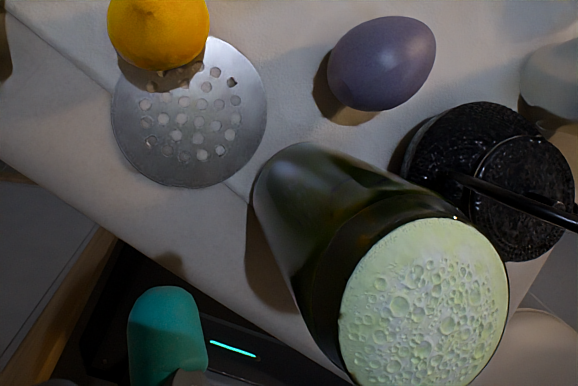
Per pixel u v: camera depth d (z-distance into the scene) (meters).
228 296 0.238
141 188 0.223
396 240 0.103
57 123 0.213
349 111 0.244
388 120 0.249
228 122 0.229
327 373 0.307
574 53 0.228
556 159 0.196
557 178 0.196
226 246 0.231
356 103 0.201
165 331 0.083
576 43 0.234
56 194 0.226
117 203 0.222
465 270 0.103
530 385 0.474
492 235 0.189
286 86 0.236
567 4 0.274
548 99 0.243
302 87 0.238
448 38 0.256
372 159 0.247
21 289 0.354
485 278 0.106
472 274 0.104
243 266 0.233
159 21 0.155
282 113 0.236
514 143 0.191
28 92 0.210
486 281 0.106
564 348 0.487
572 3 0.275
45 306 0.323
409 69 0.186
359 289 0.100
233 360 0.270
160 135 0.222
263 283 0.235
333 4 0.241
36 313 0.323
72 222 0.534
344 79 0.197
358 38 0.196
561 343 0.489
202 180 0.226
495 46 0.263
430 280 0.100
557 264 0.915
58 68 0.214
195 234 0.229
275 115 0.235
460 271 0.103
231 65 0.229
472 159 0.198
